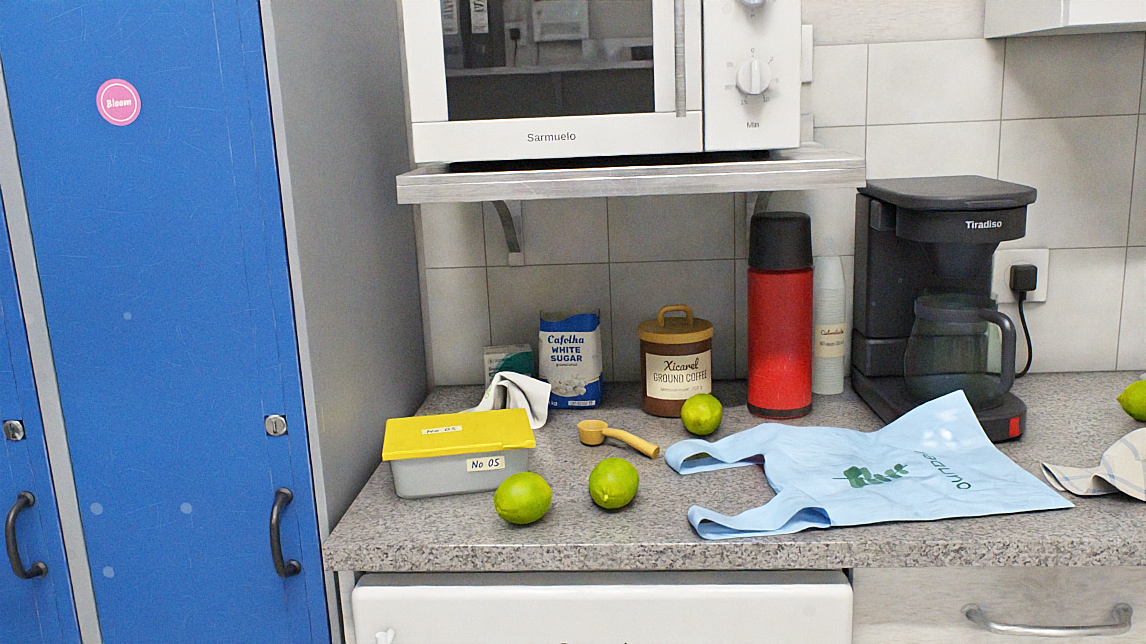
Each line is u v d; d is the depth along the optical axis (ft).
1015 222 4.055
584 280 5.252
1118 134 4.885
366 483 4.106
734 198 5.093
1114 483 3.569
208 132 3.410
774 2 3.670
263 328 3.567
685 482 3.967
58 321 3.617
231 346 3.592
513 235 5.066
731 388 5.166
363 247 4.289
